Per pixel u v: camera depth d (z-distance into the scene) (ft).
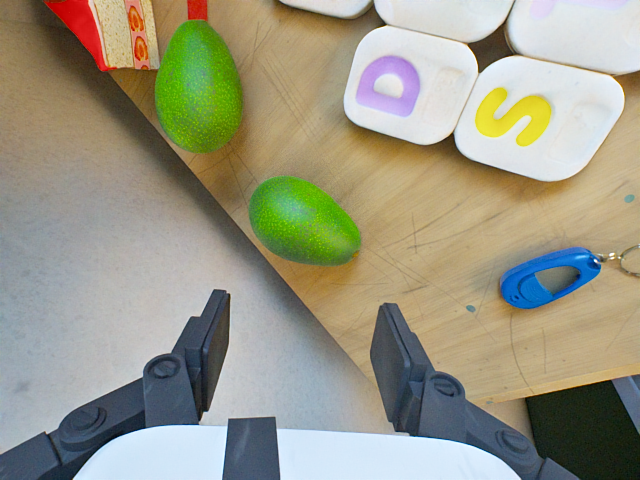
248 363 1.485
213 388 0.401
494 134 0.696
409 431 0.359
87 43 0.819
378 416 1.890
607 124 0.615
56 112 1.474
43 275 1.116
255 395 1.427
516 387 0.975
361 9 0.716
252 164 1.019
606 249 0.746
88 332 1.121
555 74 0.615
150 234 1.482
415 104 0.724
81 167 1.419
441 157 0.802
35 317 1.043
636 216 0.701
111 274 1.273
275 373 1.557
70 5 0.781
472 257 0.871
